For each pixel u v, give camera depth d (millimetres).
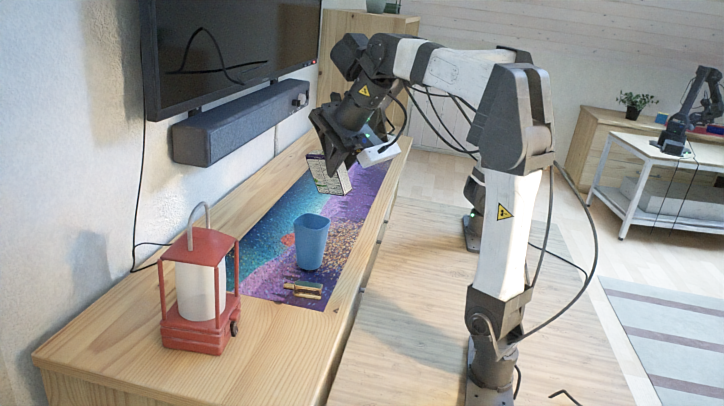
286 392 632
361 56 733
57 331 734
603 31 2843
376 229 1114
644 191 2502
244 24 1031
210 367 657
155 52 734
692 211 2464
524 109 555
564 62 3170
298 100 1390
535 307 918
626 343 1655
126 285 806
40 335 700
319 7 1556
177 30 786
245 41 1052
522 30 3005
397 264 1011
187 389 616
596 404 697
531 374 742
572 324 879
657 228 2682
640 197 2532
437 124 3500
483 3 2832
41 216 664
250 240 997
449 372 727
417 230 1174
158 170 936
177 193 1024
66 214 711
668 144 2324
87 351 656
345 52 771
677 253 2399
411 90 3430
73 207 723
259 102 1174
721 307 1940
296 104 1396
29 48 594
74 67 674
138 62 814
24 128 609
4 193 596
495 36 3129
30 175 632
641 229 2642
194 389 618
